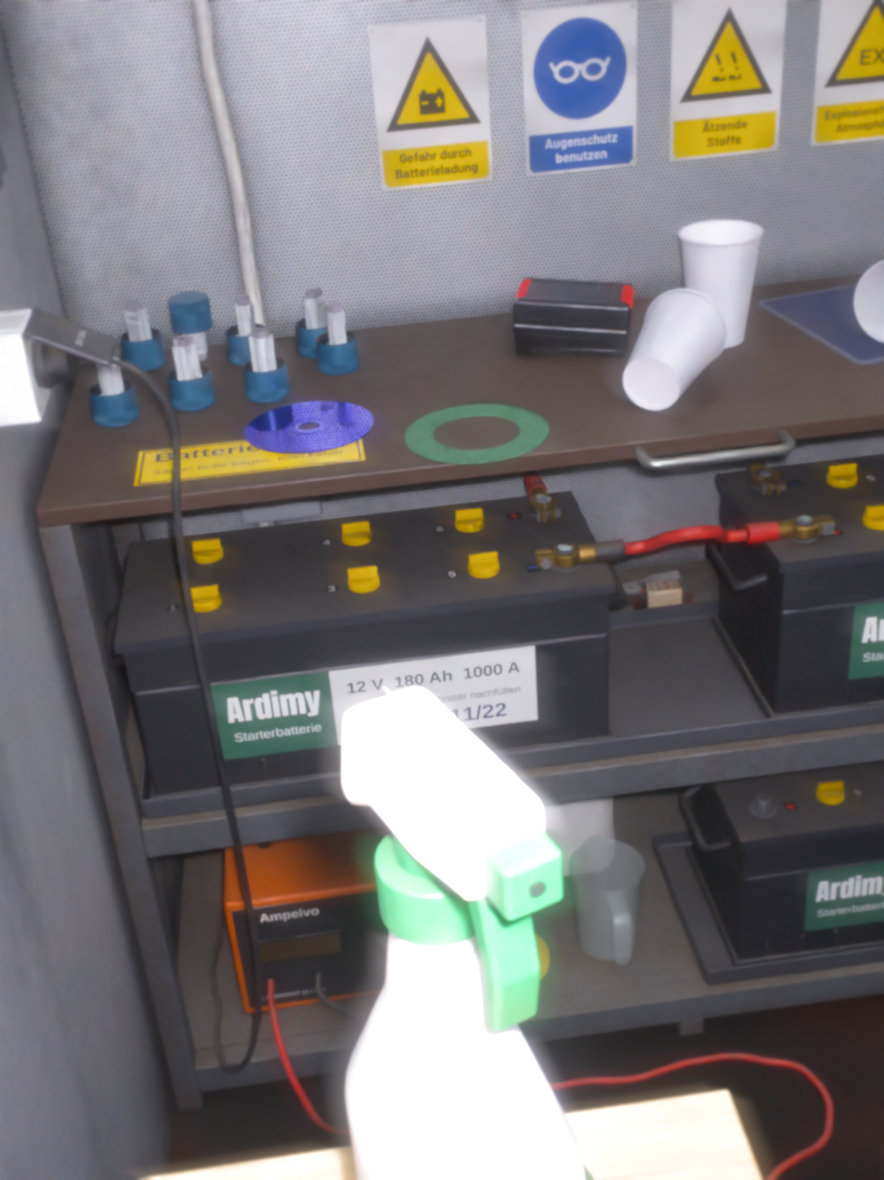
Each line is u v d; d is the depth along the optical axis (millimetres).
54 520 1265
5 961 1024
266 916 1616
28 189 1476
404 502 1783
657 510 1835
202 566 1495
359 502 1775
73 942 1252
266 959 1647
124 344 1549
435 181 1584
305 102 1525
